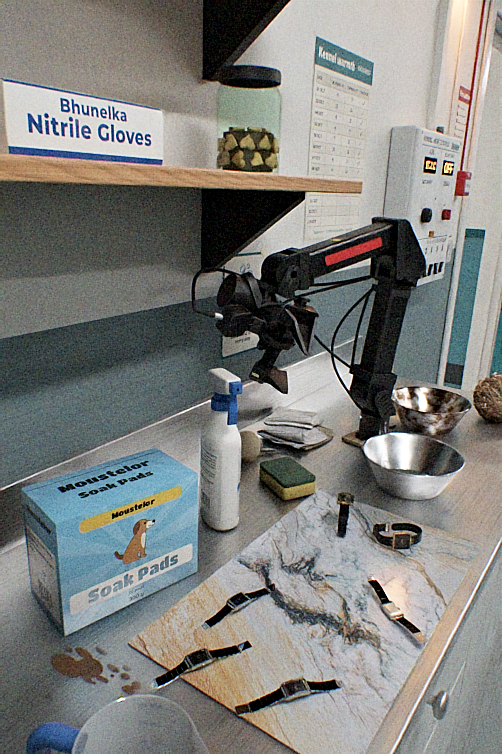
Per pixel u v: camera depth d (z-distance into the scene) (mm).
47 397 842
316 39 1220
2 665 626
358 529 897
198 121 982
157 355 1018
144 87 872
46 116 552
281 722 568
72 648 652
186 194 995
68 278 830
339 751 540
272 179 780
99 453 923
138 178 586
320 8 1211
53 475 856
